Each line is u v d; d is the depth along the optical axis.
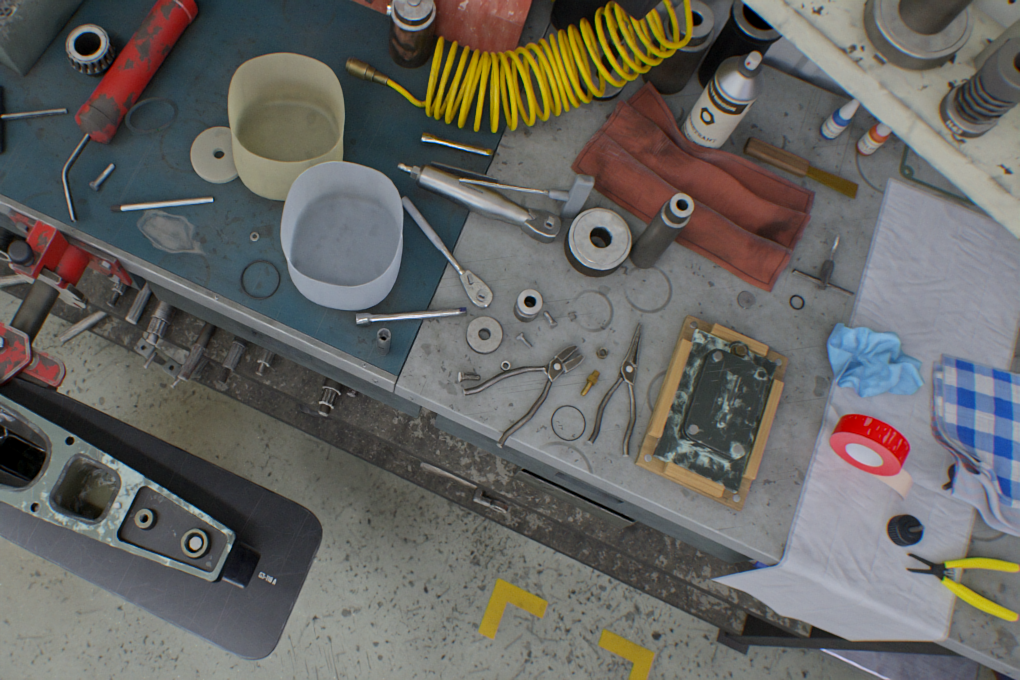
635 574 1.901
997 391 1.181
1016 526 1.128
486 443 1.353
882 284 1.225
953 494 1.101
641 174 1.238
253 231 1.225
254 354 1.702
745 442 1.108
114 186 1.238
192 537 1.005
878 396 1.182
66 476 1.013
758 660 1.955
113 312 1.718
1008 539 1.135
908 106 0.815
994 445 1.158
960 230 1.249
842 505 1.142
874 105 0.842
